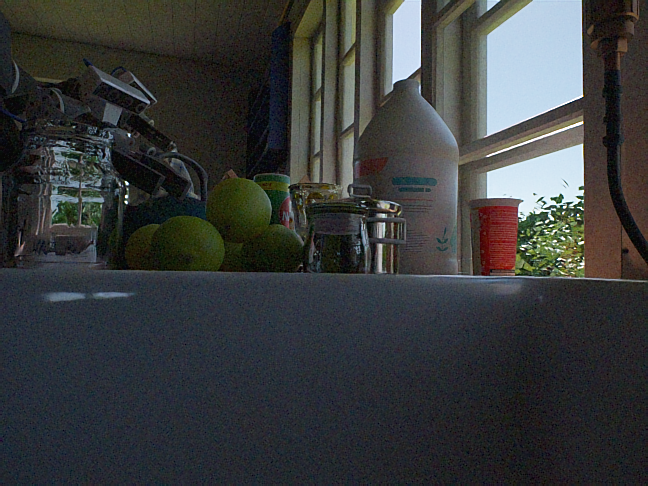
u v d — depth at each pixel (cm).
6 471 23.6
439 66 83.7
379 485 29.8
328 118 161.9
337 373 29.8
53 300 25.1
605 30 29.2
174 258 37.4
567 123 54.9
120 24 245.1
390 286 31.6
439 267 56.7
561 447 33.0
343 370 29.9
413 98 60.9
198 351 27.2
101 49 270.4
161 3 224.4
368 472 29.8
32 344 24.5
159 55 280.6
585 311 33.0
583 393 32.5
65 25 247.3
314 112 195.7
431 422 31.6
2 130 50.5
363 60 128.7
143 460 25.7
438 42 83.9
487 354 33.5
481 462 32.5
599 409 31.4
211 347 27.4
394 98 62.1
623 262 46.0
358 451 29.7
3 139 50.3
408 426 31.0
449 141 58.4
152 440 25.9
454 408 32.2
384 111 60.9
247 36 255.1
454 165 59.5
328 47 163.2
